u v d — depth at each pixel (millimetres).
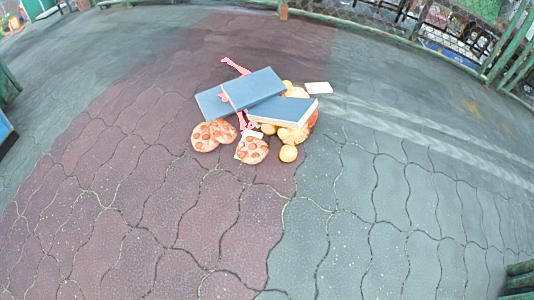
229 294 334
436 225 421
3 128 419
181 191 466
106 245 361
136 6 1538
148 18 1253
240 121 612
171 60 840
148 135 568
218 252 386
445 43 1086
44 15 2053
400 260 374
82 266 318
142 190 458
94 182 455
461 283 315
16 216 340
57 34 1317
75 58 917
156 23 1167
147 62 834
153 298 310
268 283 352
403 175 518
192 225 417
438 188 490
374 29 1043
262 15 1239
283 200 467
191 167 509
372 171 524
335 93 729
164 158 521
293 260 383
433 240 396
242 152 515
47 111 624
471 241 380
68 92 703
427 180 508
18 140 514
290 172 515
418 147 586
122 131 573
